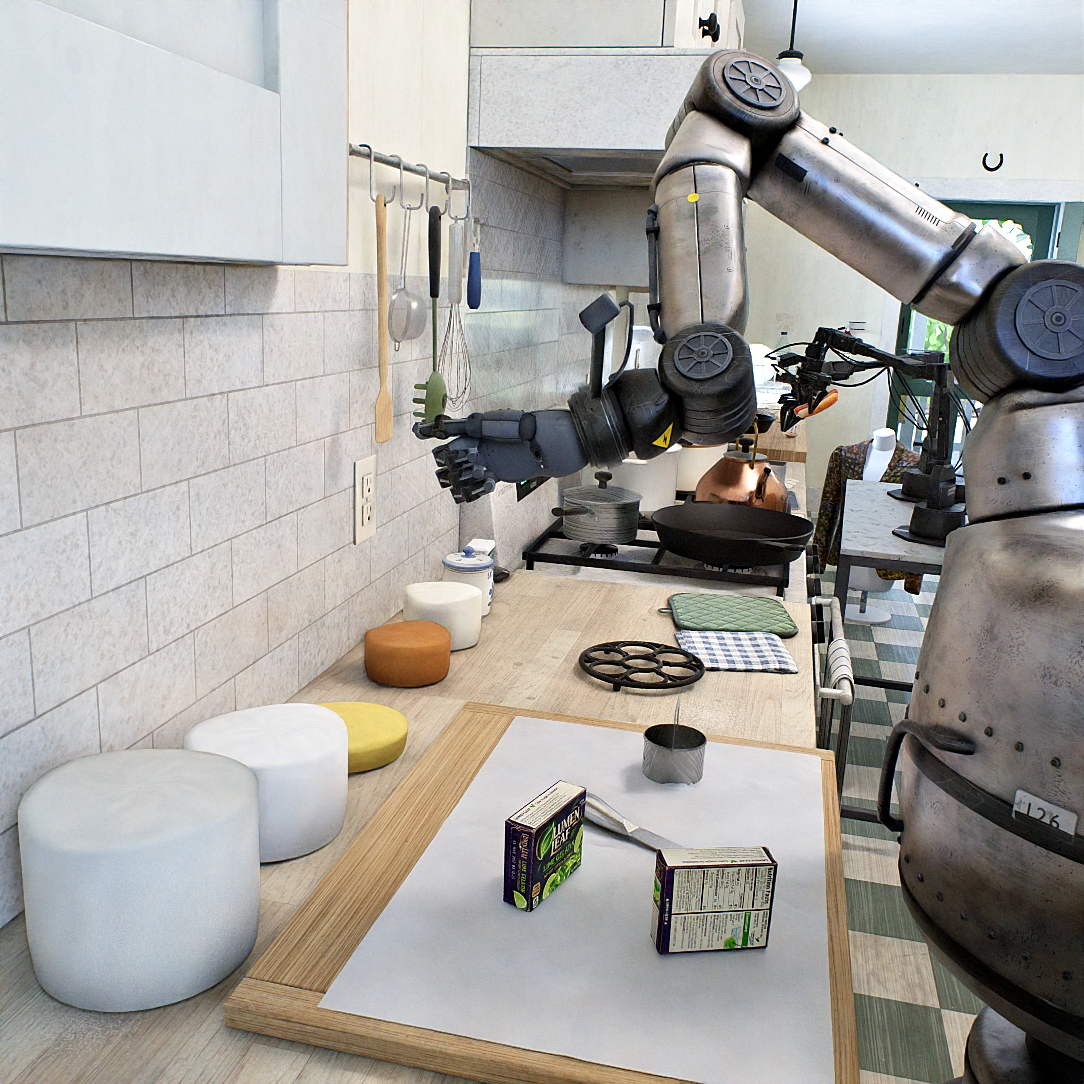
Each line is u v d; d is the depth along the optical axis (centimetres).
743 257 81.8
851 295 676.1
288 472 120.8
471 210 177.4
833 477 476.4
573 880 87.5
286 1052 69.7
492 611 164.5
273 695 122.7
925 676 86.0
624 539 198.2
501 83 169.8
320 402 127.3
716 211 82.9
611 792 103.0
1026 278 87.5
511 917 82.0
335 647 139.1
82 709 88.1
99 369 86.0
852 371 319.1
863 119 651.9
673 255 81.9
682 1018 71.6
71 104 32.5
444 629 138.2
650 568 185.1
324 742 94.6
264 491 115.6
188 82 38.4
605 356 319.3
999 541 81.2
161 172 37.3
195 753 83.6
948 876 82.2
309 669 131.8
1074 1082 88.4
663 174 87.0
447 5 158.6
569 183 241.3
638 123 166.3
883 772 88.3
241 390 108.6
